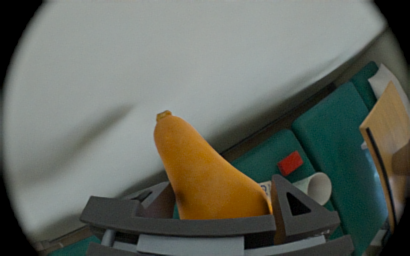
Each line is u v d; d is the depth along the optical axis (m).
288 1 0.130
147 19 0.089
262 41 0.182
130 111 0.169
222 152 1.056
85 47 0.078
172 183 0.131
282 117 1.190
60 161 0.157
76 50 0.076
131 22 0.084
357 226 0.459
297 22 0.174
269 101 0.507
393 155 0.321
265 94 0.407
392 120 0.366
